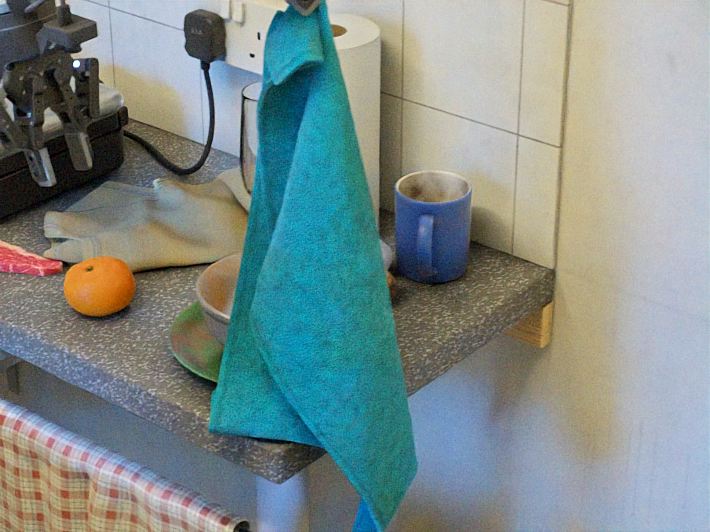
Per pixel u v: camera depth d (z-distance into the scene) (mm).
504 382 1939
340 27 1809
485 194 1843
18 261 1816
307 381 1463
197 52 1962
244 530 1703
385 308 1479
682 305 1742
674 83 1651
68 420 2526
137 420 2416
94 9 2138
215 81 2046
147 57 2108
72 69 1689
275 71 1373
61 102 1682
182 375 1639
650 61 1659
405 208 1763
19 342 1724
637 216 1737
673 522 1856
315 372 1461
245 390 1525
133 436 2436
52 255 1818
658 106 1672
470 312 1745
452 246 1776
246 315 1512
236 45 1952
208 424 1577
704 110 1641
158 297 1770
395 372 1507
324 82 1384
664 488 1847
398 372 1514
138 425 2419
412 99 1860
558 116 1743
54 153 1931
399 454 1543
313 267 1427
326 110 1388
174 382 1628
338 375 1467
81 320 1729
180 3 2035
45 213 1938
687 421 1793
